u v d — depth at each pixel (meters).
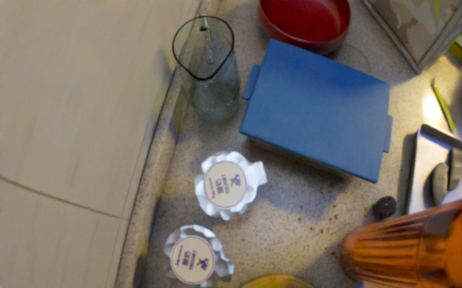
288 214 0.357
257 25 0.446
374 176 0.303
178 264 0.280
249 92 0.350
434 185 0.329
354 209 0.351
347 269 0.307
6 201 0.130
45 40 0.143
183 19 0.365
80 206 0.217
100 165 0.242
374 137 0.316
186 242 0.286
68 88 0.178
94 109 0.217
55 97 0.166
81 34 0.177
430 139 0.366
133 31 0.249
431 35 0.329
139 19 0.254
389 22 0.409
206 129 0.399
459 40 0.384
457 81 0.394
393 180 0.357
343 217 0.350
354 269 0.281
